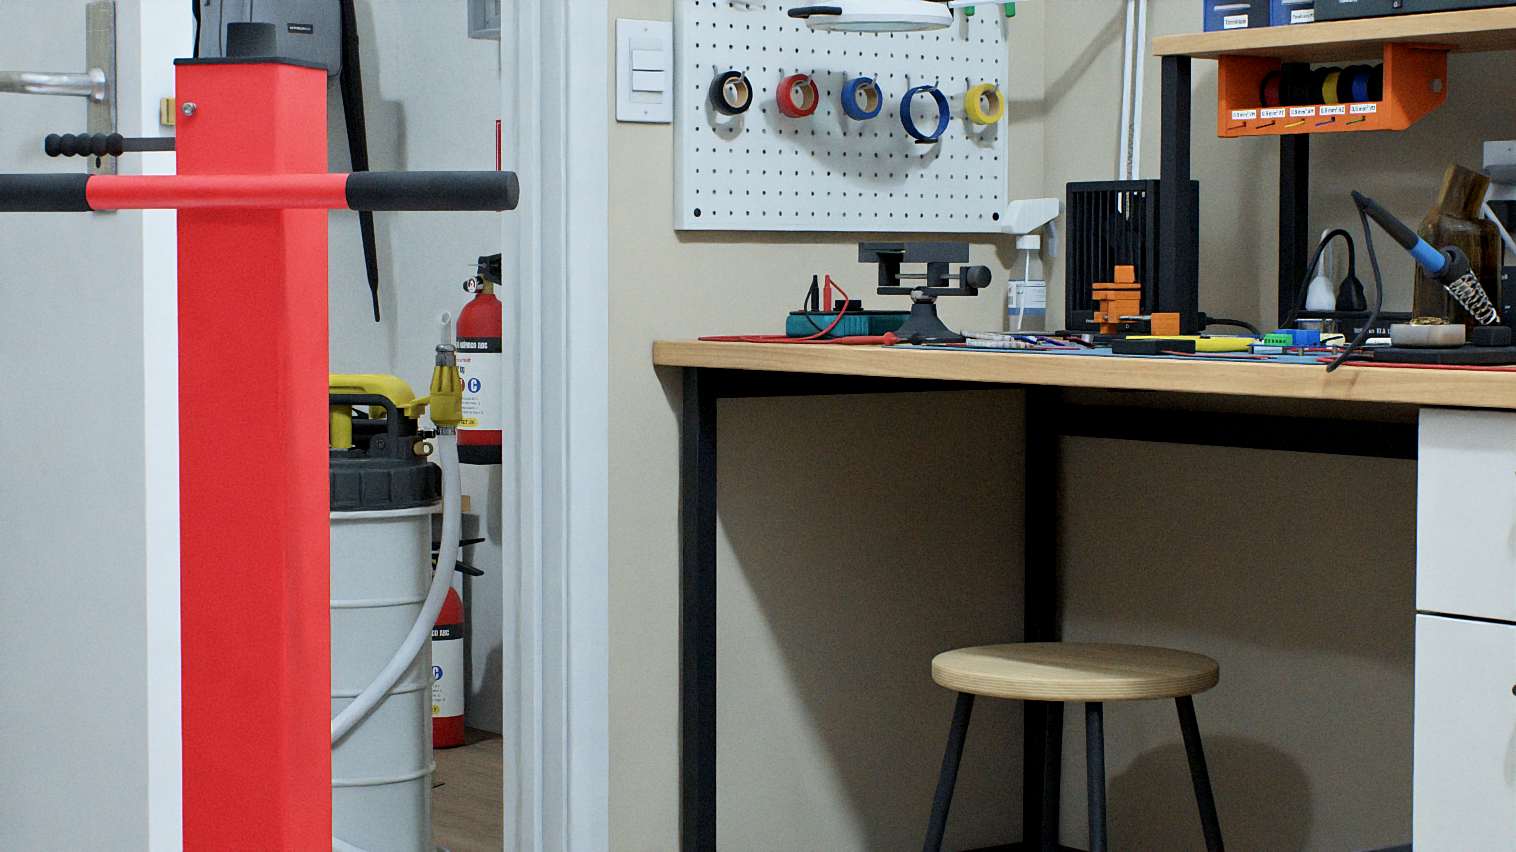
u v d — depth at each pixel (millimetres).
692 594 3595
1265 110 3337
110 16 2130
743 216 3642
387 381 4141
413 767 4150
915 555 3859
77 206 1609
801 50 3683
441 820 4796
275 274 1598
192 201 1592
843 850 3810
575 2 3495
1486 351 2737
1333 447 3508
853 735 3811
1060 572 3959
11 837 2332
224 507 1612
